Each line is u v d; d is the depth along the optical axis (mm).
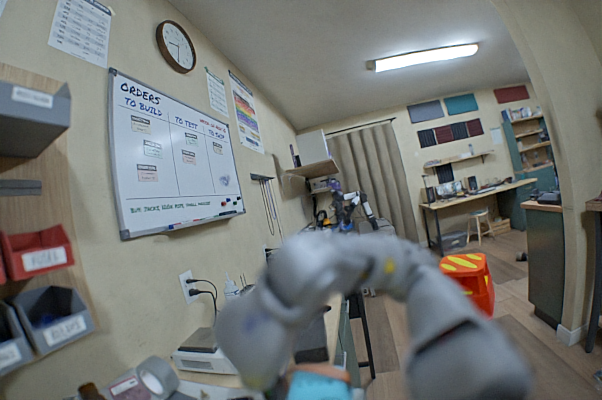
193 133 1013
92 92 517
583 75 683
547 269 986
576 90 707
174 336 627
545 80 762
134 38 695
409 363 152
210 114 1220
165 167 793
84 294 393
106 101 569
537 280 1085
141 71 732
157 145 767
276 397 293
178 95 955
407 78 2614
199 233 921
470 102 3288
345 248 205
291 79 2210
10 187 273
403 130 3624
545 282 1000
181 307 704
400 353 1365
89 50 498
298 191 2947
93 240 468
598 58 629
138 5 709
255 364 170
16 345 147
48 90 370
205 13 1111
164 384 323
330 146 3853
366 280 233
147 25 769
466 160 3381
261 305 184
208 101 1222
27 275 199
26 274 198
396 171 3596
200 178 1002
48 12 340
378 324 1833
